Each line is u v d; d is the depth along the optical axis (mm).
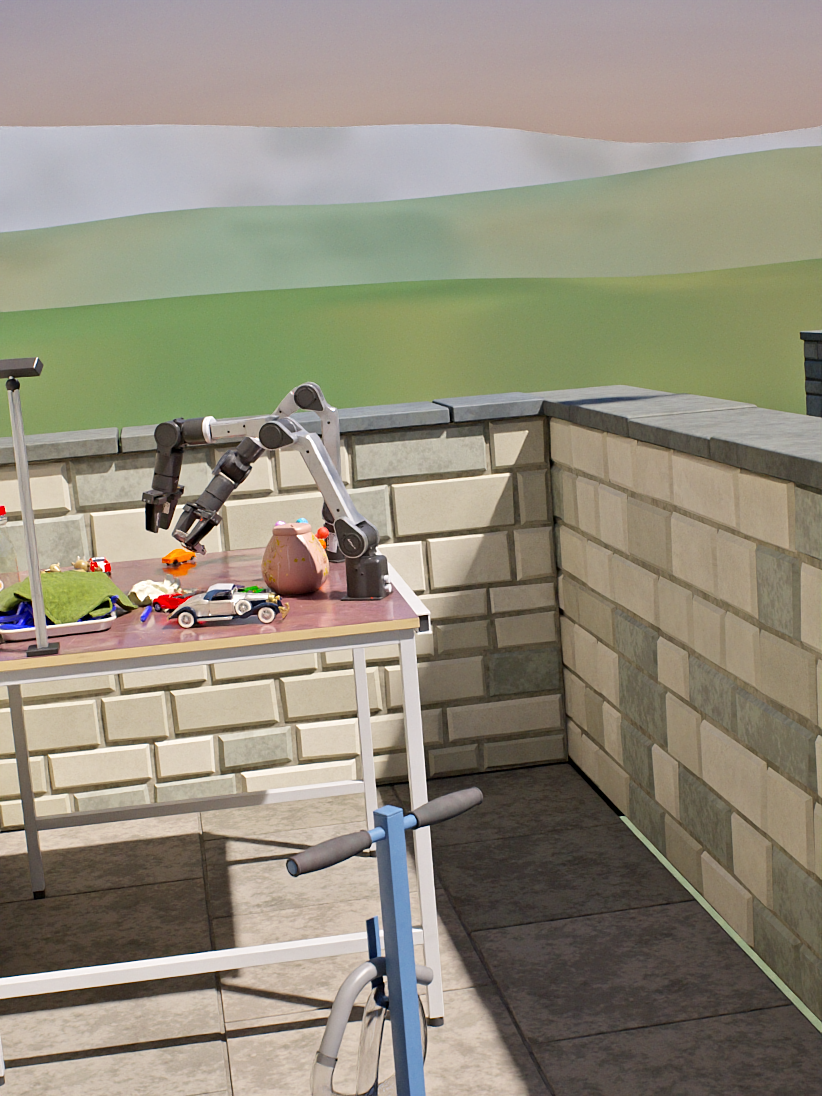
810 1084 2967
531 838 4395
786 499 3081
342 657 4887
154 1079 3186
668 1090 2988
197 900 4127
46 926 4028
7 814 4790
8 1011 3550
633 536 4122
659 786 4116
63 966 3772
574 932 3744
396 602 3340
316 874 4251
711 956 3554
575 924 3790
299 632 3142
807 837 3154
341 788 4300
